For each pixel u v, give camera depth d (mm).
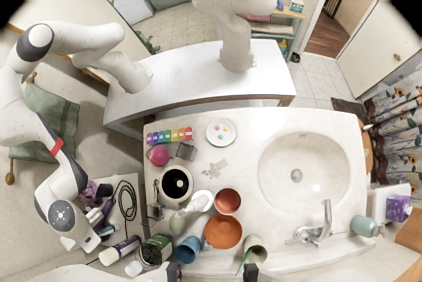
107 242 623
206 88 549
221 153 490
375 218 403
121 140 1013
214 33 1257
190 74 559
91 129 706
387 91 476
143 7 1117
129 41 756
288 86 486
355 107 984
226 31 315
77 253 500
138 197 575
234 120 478
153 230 544
